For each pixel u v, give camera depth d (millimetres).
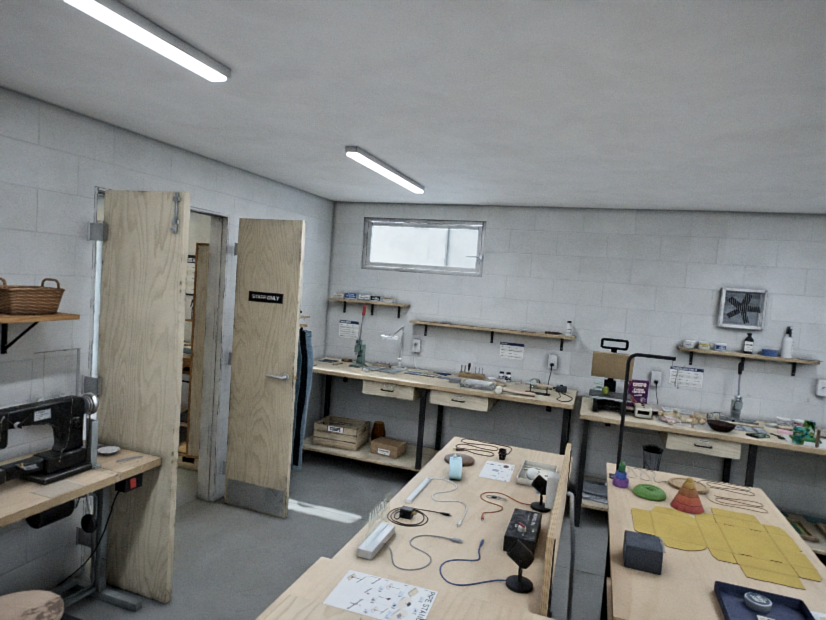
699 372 4237
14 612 1827
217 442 3903
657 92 1838
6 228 2396
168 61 1886
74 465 2400
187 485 4173
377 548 1691
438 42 1578
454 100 2071
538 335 4474
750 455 3564
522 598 1510
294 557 3242
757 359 4105
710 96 1839
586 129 2316
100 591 2710
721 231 4156
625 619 1449
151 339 2673
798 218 3988
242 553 3243
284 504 3718
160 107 2461
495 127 2386
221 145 3151
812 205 3644
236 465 3840
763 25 1346
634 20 1368
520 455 2792
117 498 2782
